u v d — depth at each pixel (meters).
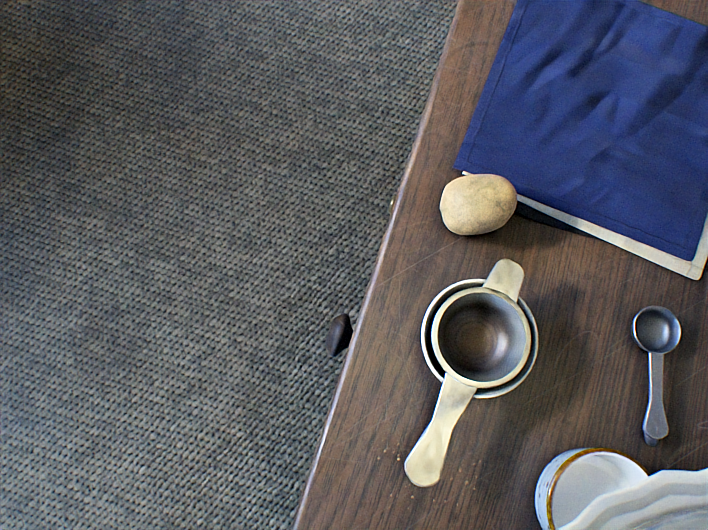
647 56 0.509
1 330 1.326
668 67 0.508
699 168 0.492
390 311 0.467
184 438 1.293
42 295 1.343
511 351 0.437
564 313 0.470
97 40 1.461
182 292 1.351
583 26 0.513
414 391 0.456
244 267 1.365
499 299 0.435
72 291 1.346
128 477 1.275
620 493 0.348
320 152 1.421
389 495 0.442
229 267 1.364
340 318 0.565
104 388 1.308
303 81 1.454
